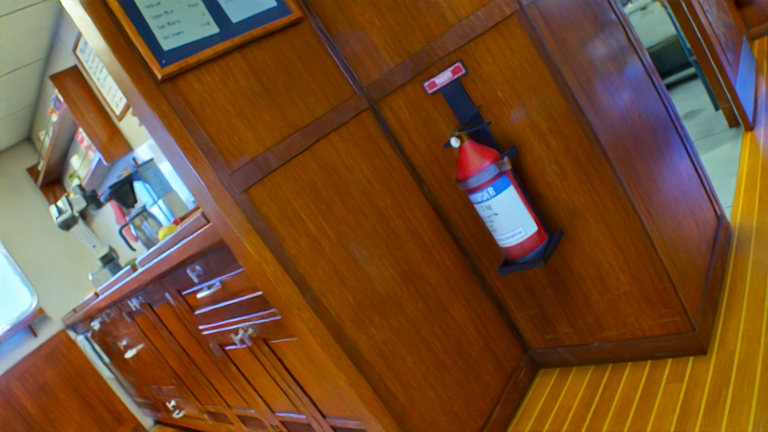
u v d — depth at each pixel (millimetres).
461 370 1359
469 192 1201
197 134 1064
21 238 3092
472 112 1135
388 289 1278
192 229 1213
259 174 1130
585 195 1170
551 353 1484
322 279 1169
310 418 1528
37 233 3162
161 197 2113
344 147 1307
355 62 1353
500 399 1414
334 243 1214
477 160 1165
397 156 1415
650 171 1231
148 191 2081
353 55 1344
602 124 1122
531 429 1336
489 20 1077
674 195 1297
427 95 1279
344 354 1146
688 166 1431
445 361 1333
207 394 2060
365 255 1261
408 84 1294
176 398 2425
